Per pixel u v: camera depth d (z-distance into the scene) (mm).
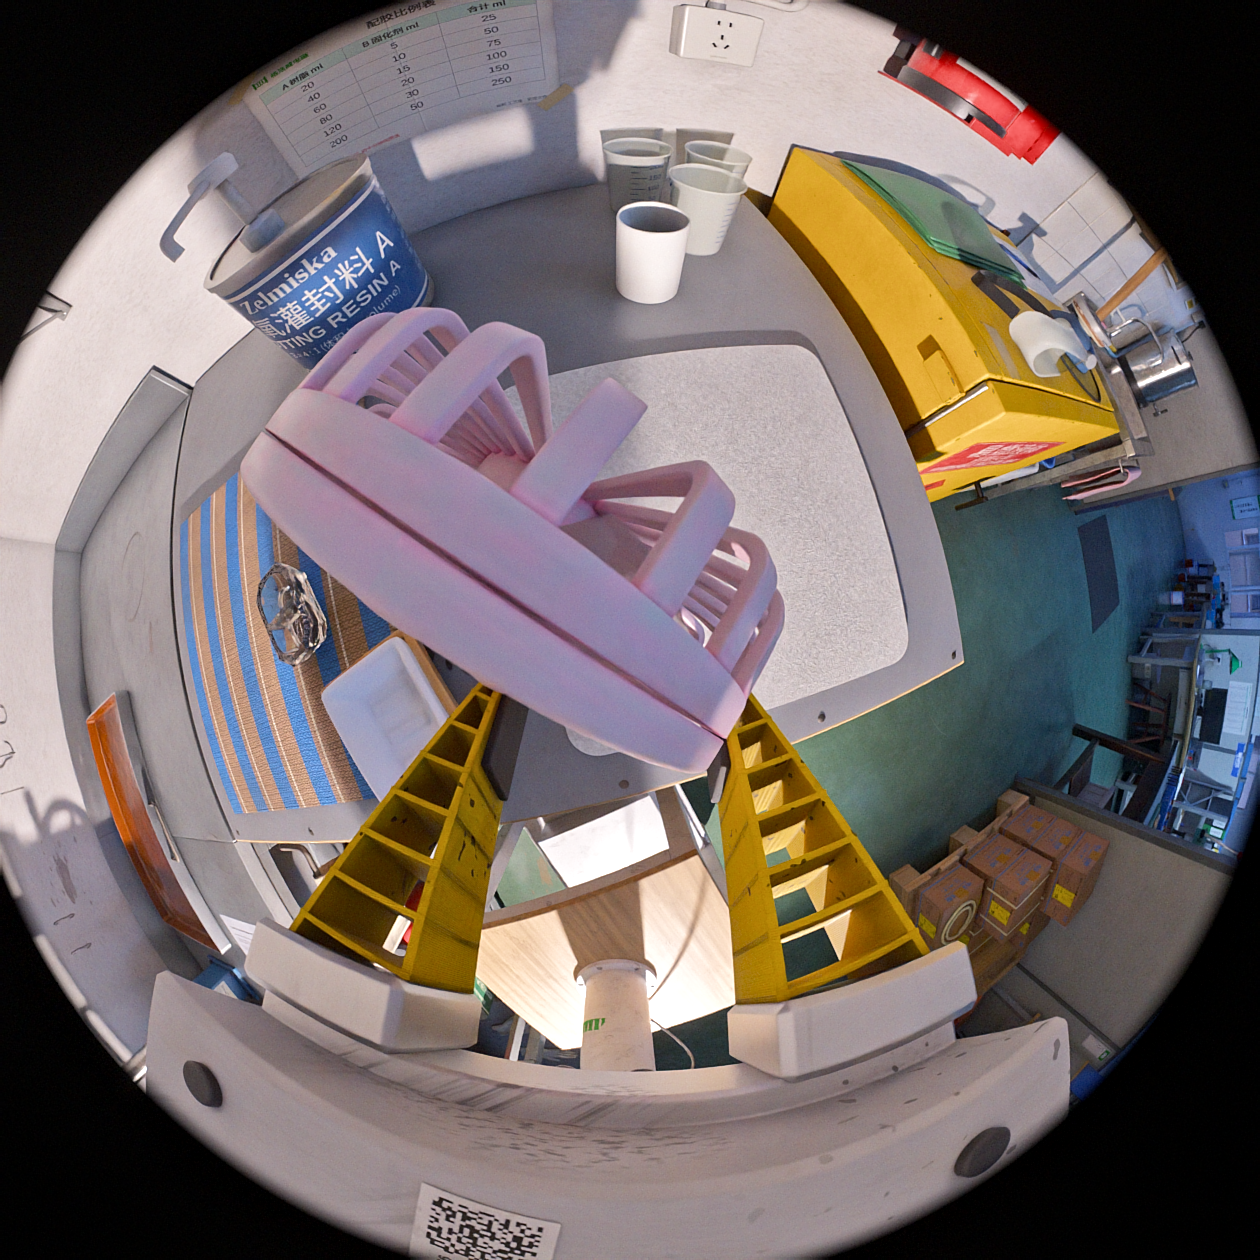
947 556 1101
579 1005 449
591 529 64
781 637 288
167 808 284
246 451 283
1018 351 202
